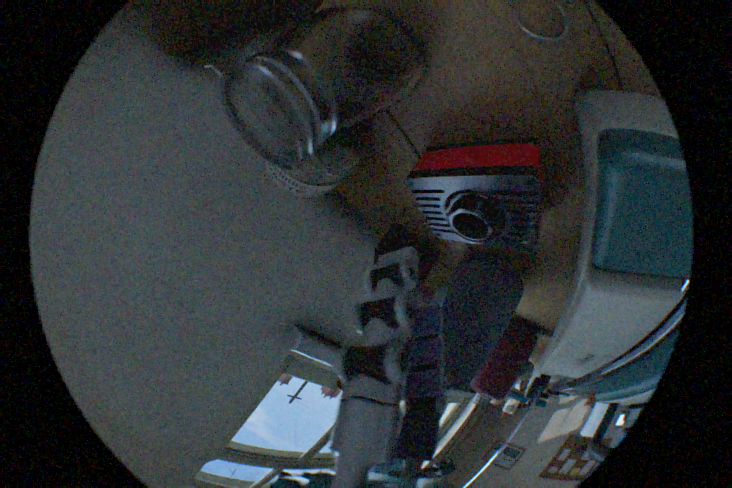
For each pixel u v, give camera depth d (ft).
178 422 0.514
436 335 0.427
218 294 0.778
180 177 0.646
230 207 0.798
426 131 0.456
